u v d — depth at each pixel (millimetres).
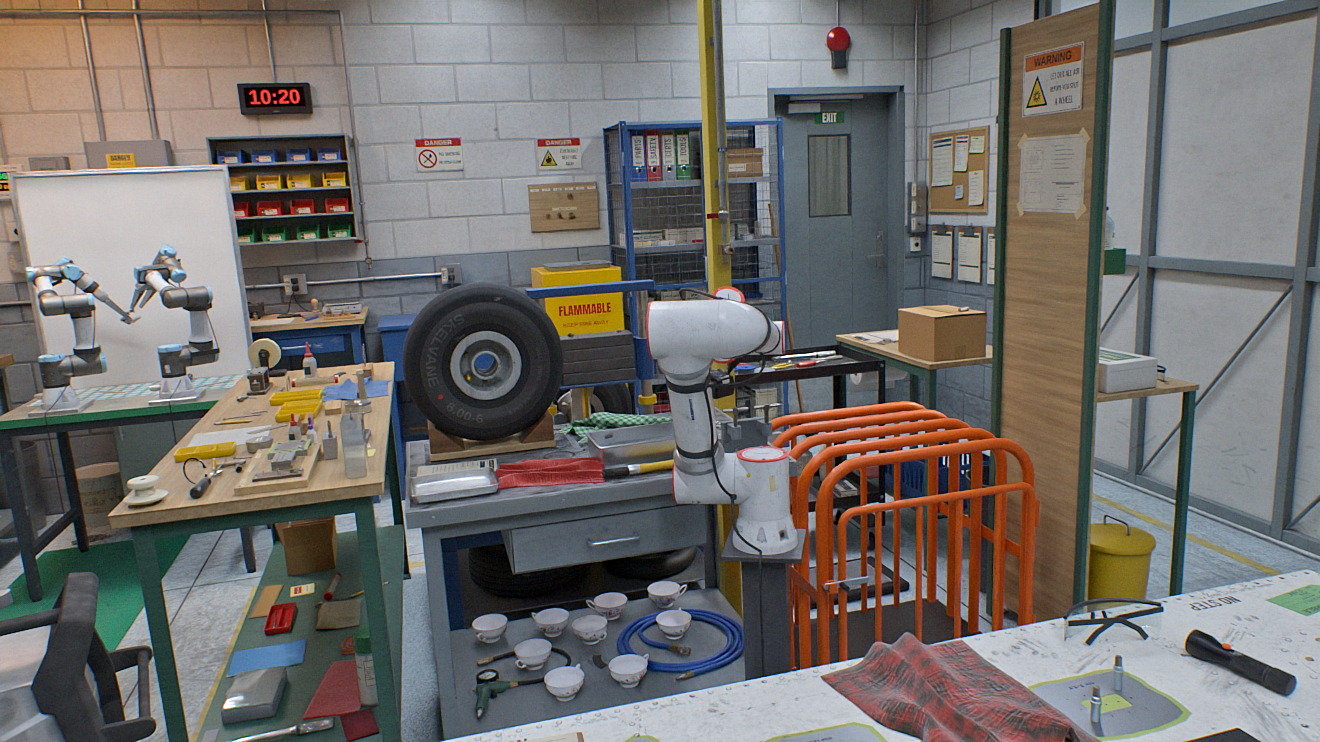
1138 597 2791
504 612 3037
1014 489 2581
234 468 2191
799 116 5512
